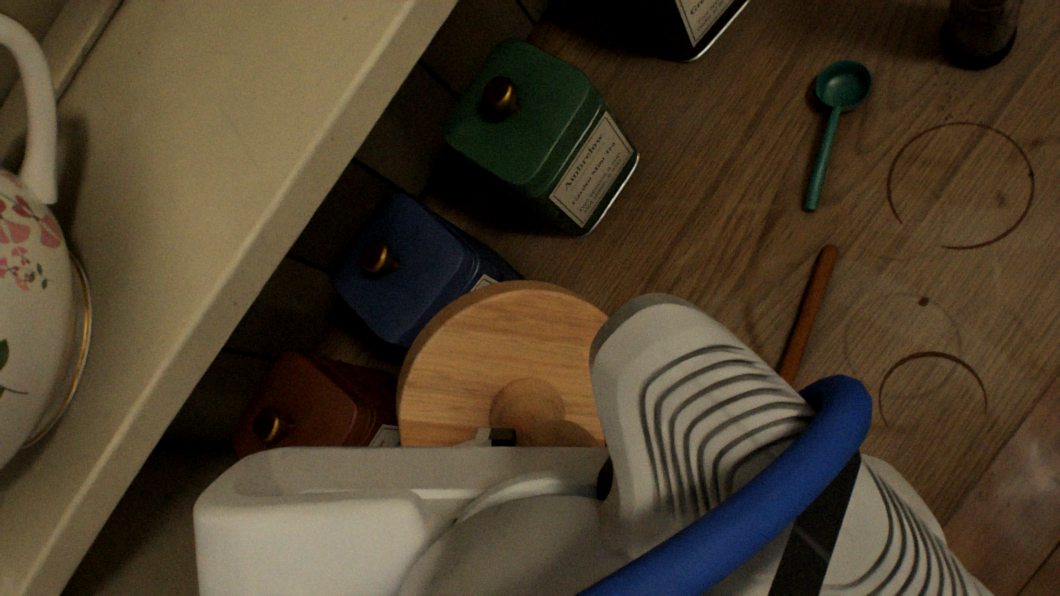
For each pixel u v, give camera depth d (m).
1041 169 0.470
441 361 0.307
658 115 0.590
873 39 0.533
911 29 0.523
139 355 0.294
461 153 0.515
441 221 0.528
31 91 0.273
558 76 0.492
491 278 0.531
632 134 0.596
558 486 0.177
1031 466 1.173
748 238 0.540
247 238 0.284
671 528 0.131
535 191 0.503
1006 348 0.458
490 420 0.316
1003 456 1.193
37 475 0.306
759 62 0.565
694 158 0.570
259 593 0.176
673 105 0.587
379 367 0.650
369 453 0.235
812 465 0.109
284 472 0.221
